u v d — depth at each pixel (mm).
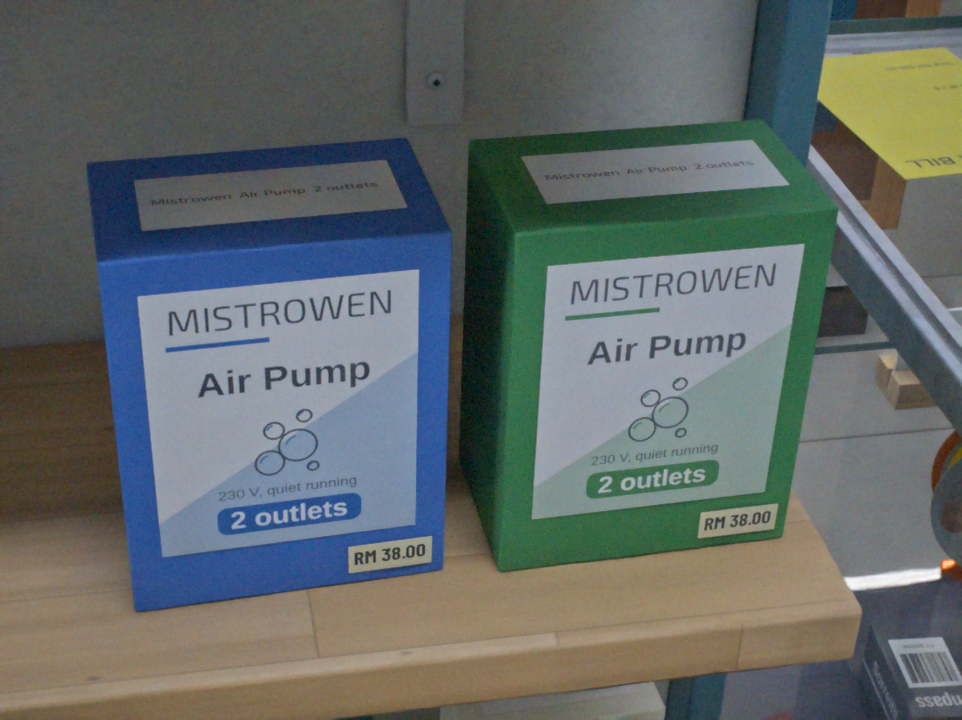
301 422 542
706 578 595
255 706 552
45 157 666
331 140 687
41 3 631
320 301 519
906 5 2175
